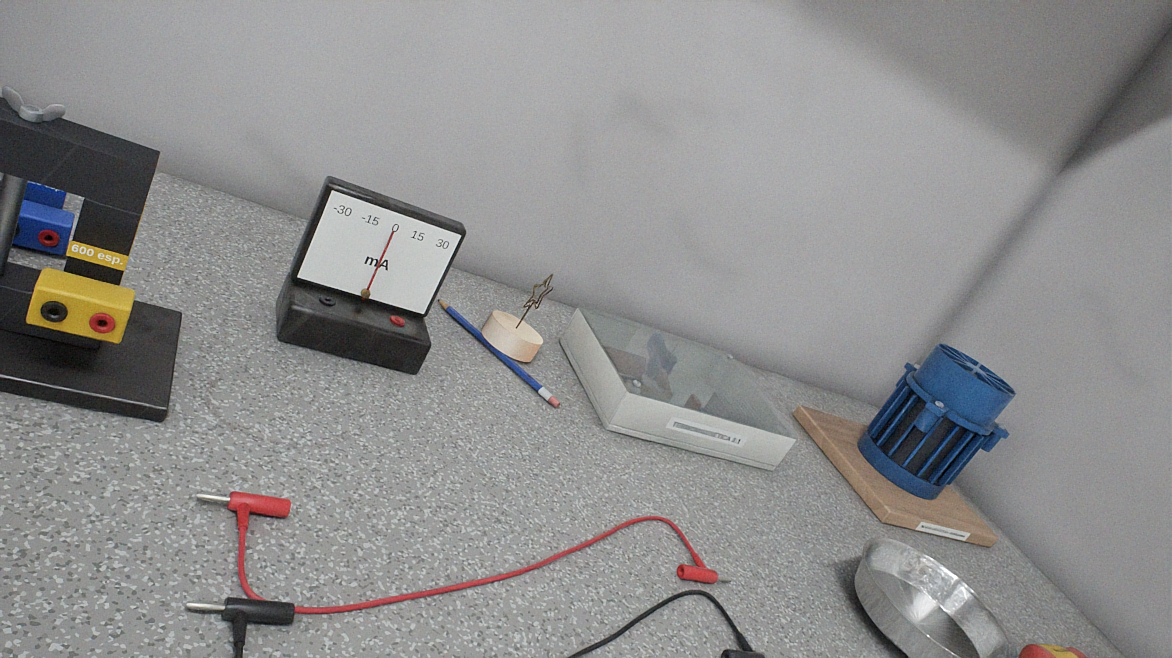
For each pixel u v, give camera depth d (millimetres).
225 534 478
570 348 907
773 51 947
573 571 601
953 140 1089
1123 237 1077
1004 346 1176
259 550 480
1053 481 1071
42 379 494
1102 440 1034
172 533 461
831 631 699
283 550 488
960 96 1056
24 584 396
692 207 1025
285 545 492
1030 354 1141
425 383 722
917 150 1080
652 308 1089
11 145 462
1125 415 1020
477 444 680
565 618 555
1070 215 1145
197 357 602
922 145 1079
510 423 733
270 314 696
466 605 522
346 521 533
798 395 1176
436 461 634
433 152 892
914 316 1240
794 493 894
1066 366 1095
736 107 971
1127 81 1123
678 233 1039
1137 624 952
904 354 1277
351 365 690
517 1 836
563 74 889
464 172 915
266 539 489
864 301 1194
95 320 483
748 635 638
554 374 858
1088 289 1097
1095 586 999
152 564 438
